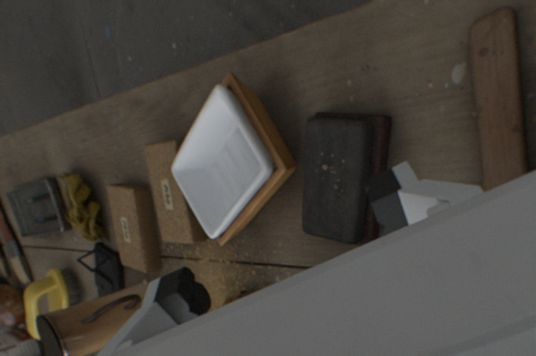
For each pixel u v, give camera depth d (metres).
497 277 0.073
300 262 0.441
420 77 0.308
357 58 0.331
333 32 0.336
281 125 0.396
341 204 0.347
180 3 1.449
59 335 0.551
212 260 0.534
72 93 2.036
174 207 0.496
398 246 0.089
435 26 0.291
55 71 2.060
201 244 0.530
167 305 0.143
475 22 0.265
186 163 0.434
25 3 2.014
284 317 0.091
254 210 0.418
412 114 0.321
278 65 0.376
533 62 0.266
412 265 0.084
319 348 0.081
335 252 0.409
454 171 0.317
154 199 0.514
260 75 0.391
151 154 0.487
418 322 0.074
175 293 0.140
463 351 0.070
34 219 0.809
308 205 0.367
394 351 0.073
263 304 0.097
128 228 0.573
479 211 0.085
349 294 0.087
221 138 0.412
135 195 0.543
